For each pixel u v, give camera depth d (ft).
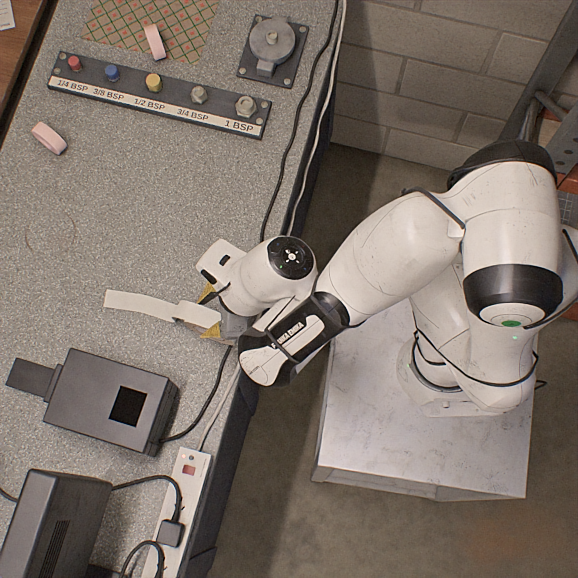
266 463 7.920
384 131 8.245
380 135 8.351
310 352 3.538
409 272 3.045
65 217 5.293
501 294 2.779
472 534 7.730
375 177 8.698
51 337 5.084
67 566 4.011
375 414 4.987
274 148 5.409
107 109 5.495
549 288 2.787
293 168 5.370
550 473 7.873
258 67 5.430
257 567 7.668
